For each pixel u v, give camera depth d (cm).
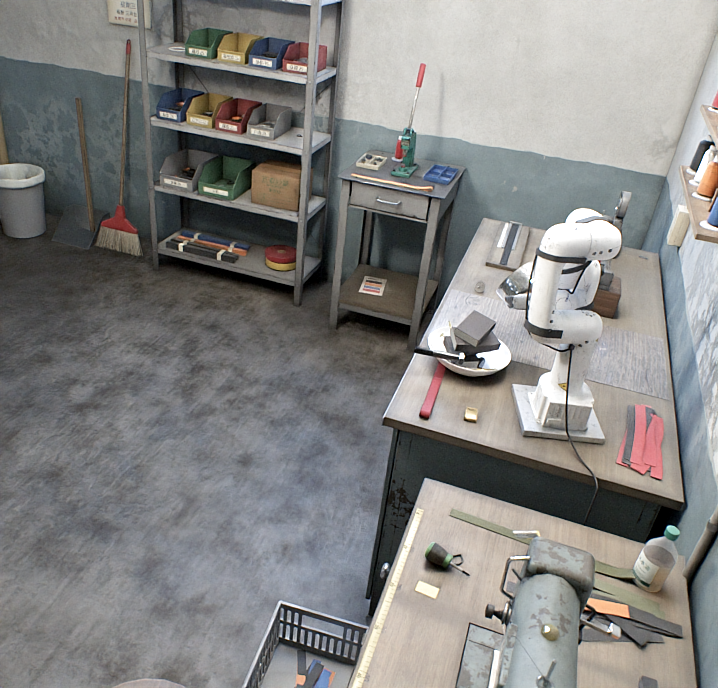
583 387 172.6
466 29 314.4
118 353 323.1
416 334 342.4
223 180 383.6
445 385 184.8
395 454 181.0
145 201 419.6
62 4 375.7
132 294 370.9
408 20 320.8
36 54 396.1
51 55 393.1
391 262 383.6
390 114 344.5
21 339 325.9
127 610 209.0
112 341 331.2
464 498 152.2
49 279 376.9
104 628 203.3
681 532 154.0
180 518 241.5
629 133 312.4
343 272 396.9
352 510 251.7
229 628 206.9
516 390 182.5
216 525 240.2
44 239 417.9
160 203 416.6
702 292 192.4
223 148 384.7
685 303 209.6
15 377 301.0
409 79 333.4
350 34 332.6
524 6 302.3
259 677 194.6
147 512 242.5
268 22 343.0
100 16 371.6
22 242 411.9
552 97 315.9
